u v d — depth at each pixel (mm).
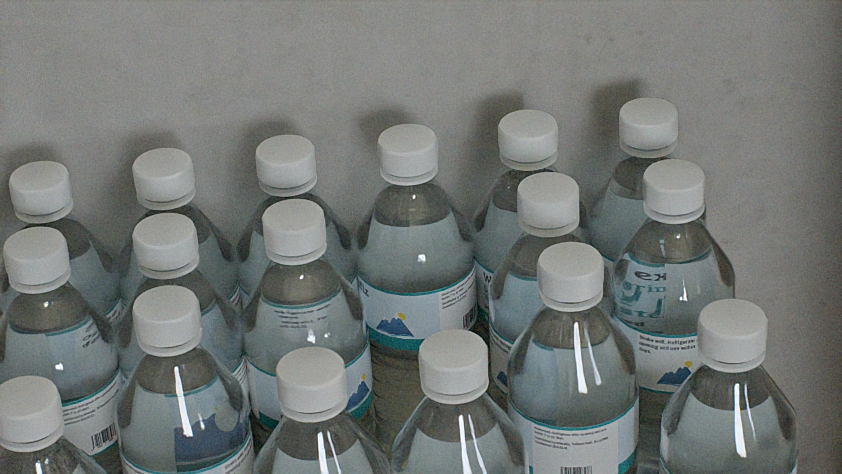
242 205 1216
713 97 1215
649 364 1122
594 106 1209
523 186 1089
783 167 1247
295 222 1073
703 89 1212
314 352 980
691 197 1082
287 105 1184
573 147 1222
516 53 1184
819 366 1332
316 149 1202
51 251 1063
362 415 1128
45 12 1136
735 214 1261
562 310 1031
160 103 1174
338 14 1158
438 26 1169
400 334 1169
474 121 1205
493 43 1179
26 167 1132
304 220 1074
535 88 1198
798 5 1189
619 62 1195
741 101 1219
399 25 1166
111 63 1157
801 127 1234
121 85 1165
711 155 1237
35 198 1115
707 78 1208
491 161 1221
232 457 1046
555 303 1033
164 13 1144
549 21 1176
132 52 1155
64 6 1135
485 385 983
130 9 1141
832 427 1361
